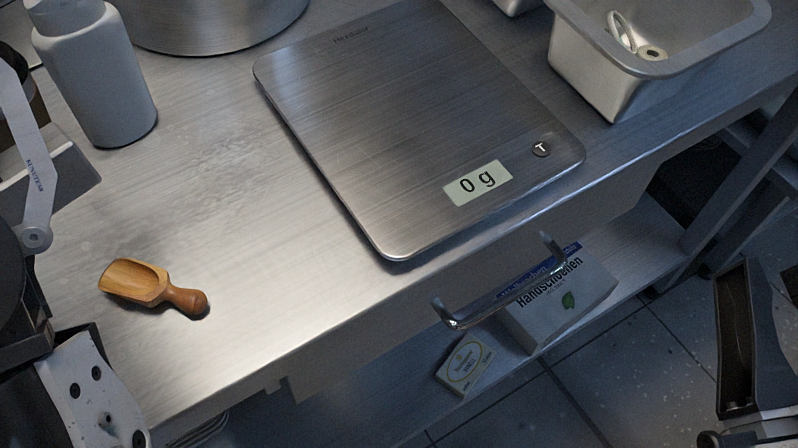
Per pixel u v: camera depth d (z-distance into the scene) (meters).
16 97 0.239
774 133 1.051
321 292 0.533
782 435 0.306
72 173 0.278
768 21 0.575
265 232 0.563
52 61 0.512
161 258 0.547
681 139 0.640
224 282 0.536
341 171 0.573
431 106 0.617
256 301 0.528
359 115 0.609
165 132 0.622
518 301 1.214
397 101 0.620
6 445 0.228
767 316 0.335
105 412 0.258
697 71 0.624
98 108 0.563
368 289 0.536
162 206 0.576
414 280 0.541
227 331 0.513
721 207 1.218
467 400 1.189
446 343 1.235
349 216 0.574
